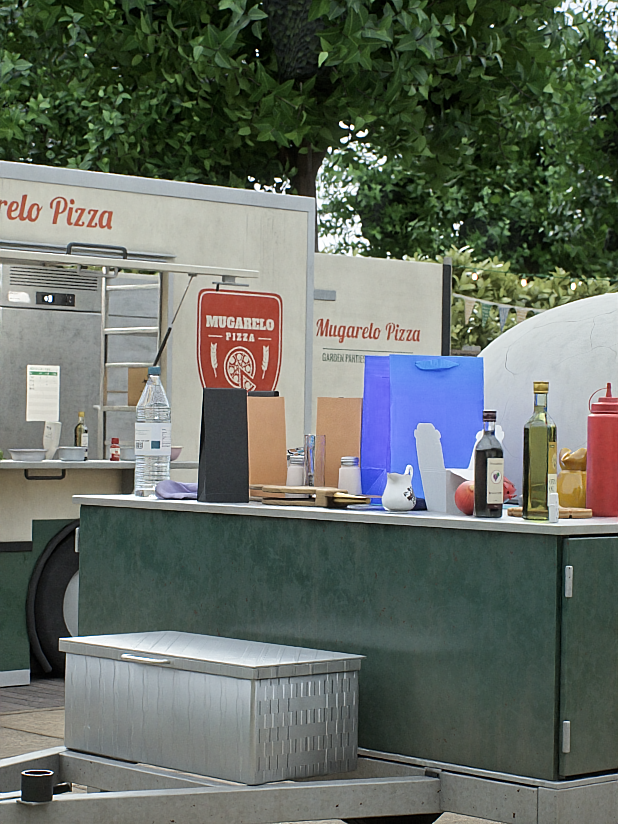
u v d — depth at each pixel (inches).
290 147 753.24
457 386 196.34
